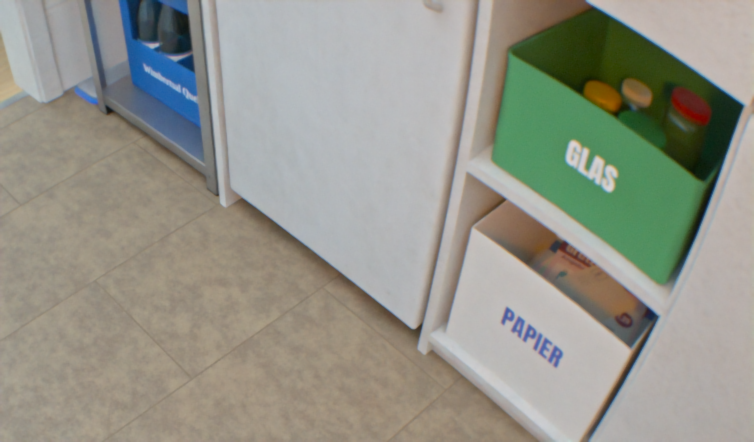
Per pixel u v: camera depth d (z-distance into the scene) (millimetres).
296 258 1384
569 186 793
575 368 953
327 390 1207
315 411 1186
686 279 662
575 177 776
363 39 900
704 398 710
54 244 1468
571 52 866
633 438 861
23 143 1687
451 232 1003
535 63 815
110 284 1389
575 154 756
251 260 1391
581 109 709
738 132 510
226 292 1350
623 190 721
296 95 1093
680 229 671
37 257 1451
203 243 1429
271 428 1176
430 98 868
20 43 1665
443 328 1187
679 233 676
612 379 896
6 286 1413
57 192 1564
